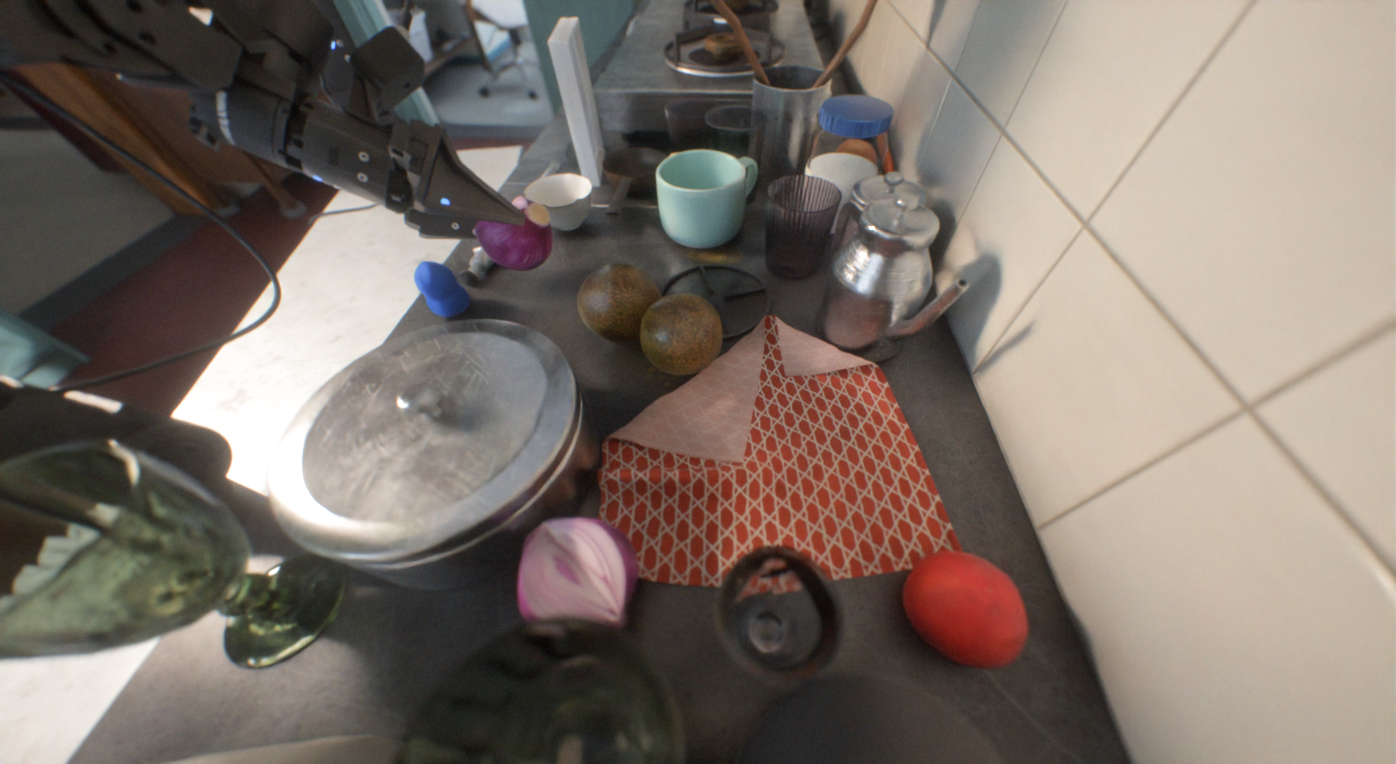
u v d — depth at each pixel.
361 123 0.320
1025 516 0.310
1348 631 0.148
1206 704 0.191
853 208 0.388
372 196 0.336
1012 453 0.328
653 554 0.293
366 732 0.236
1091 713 0.239
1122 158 0.244
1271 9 0.178
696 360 0.341
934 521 0.307
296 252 0.607
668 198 0.470
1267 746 0.169
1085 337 0.264
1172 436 0.210
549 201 0.556
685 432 0.353
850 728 0.159
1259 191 0.179
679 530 0.303
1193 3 0.209
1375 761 0.141
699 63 0.695
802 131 0.540
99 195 2.301
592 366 0.403
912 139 0.546
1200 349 0.200
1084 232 0.269
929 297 0.462
